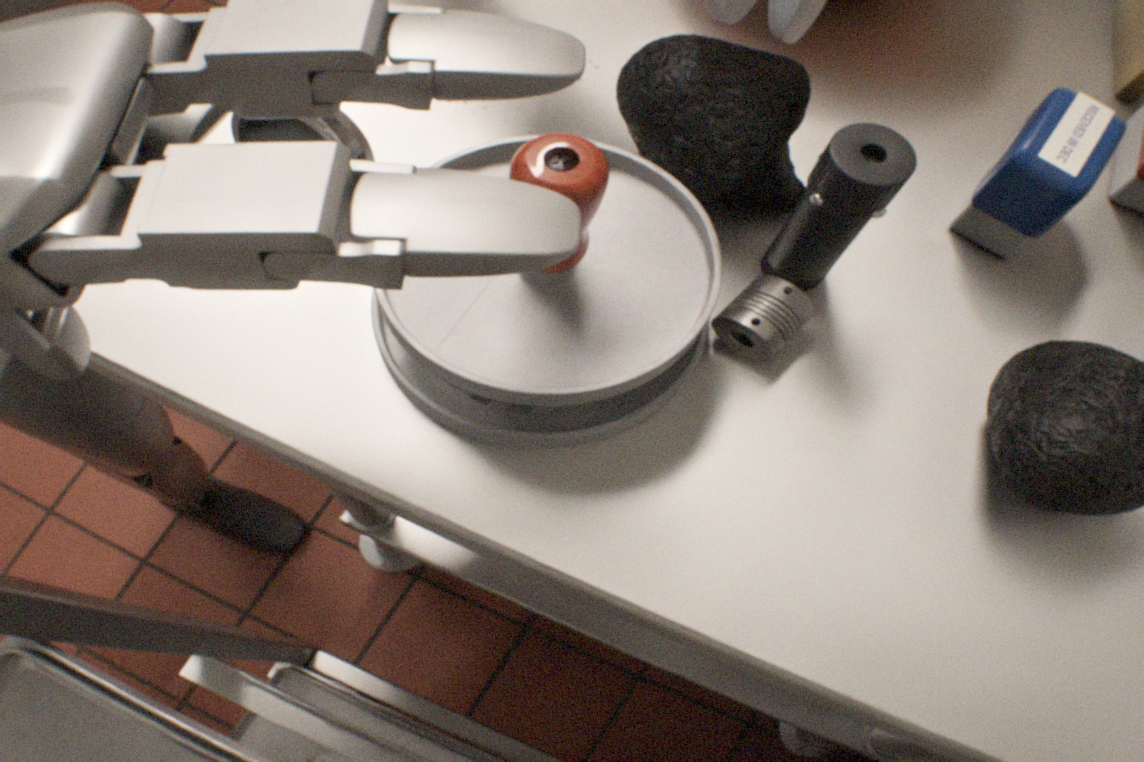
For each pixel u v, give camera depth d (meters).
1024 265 0.474
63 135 0.191
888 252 0.471
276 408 0.429
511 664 1.265
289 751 1.033
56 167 0.188
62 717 0.432
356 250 0.192
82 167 0.192
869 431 0.441
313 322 0.443
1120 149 0.495
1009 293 0.468
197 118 0.699
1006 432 0.386
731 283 0.461
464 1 0.506
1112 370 0.380
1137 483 0.372
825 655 0.408
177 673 1.235
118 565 1.274
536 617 1.287
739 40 0.508
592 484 0.427
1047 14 0.532
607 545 0.419
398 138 0.476
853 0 0.523
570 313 0.386
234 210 0.187
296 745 1.036
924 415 0.445
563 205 0.203
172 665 1.237
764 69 0.413
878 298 0.463
